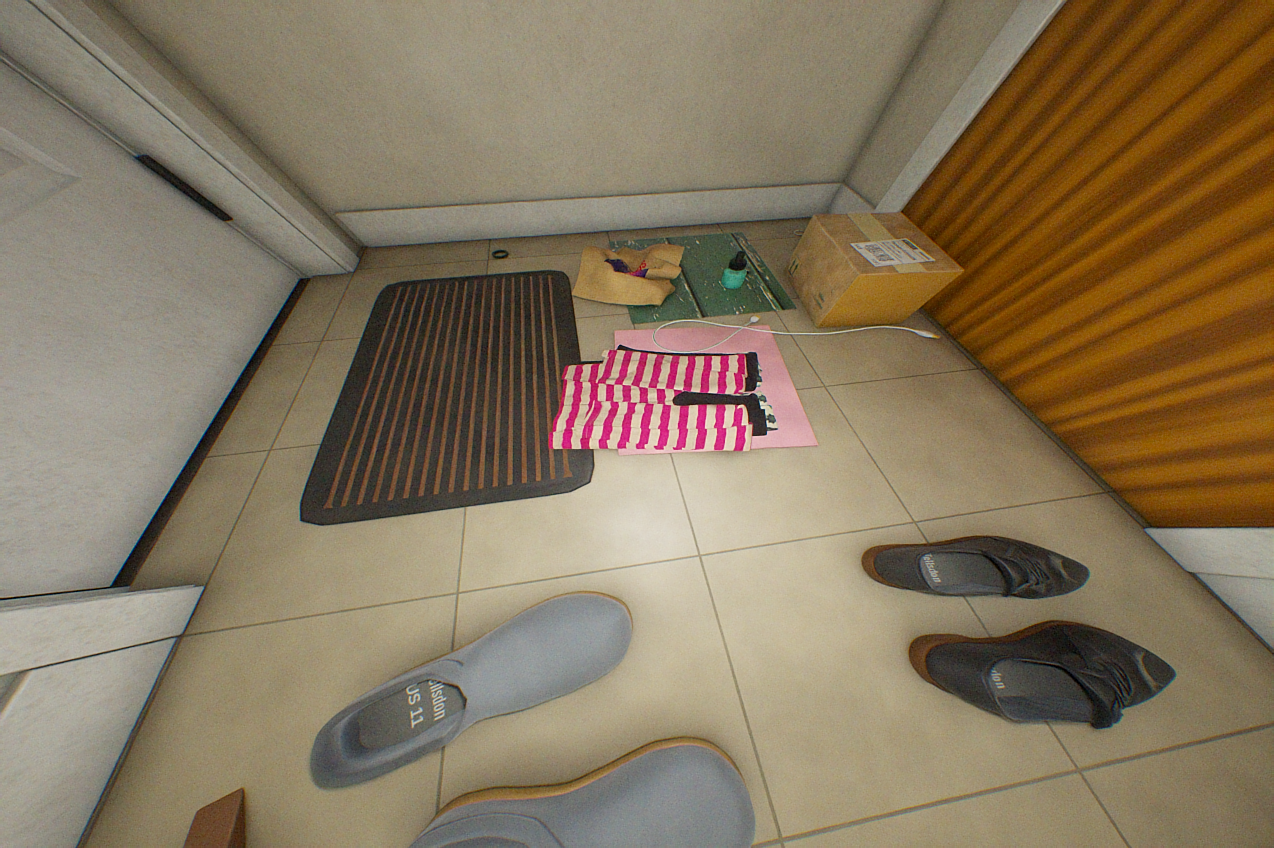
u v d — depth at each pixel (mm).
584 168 661
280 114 522
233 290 547
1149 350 376
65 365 364
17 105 369
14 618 255
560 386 524
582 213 743
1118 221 378
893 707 313
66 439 354
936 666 302
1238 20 290
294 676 324
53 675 268
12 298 340
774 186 750
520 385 525
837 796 281
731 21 494
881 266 492
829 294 557
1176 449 372
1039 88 417
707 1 472
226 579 371
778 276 698
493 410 498
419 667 302
